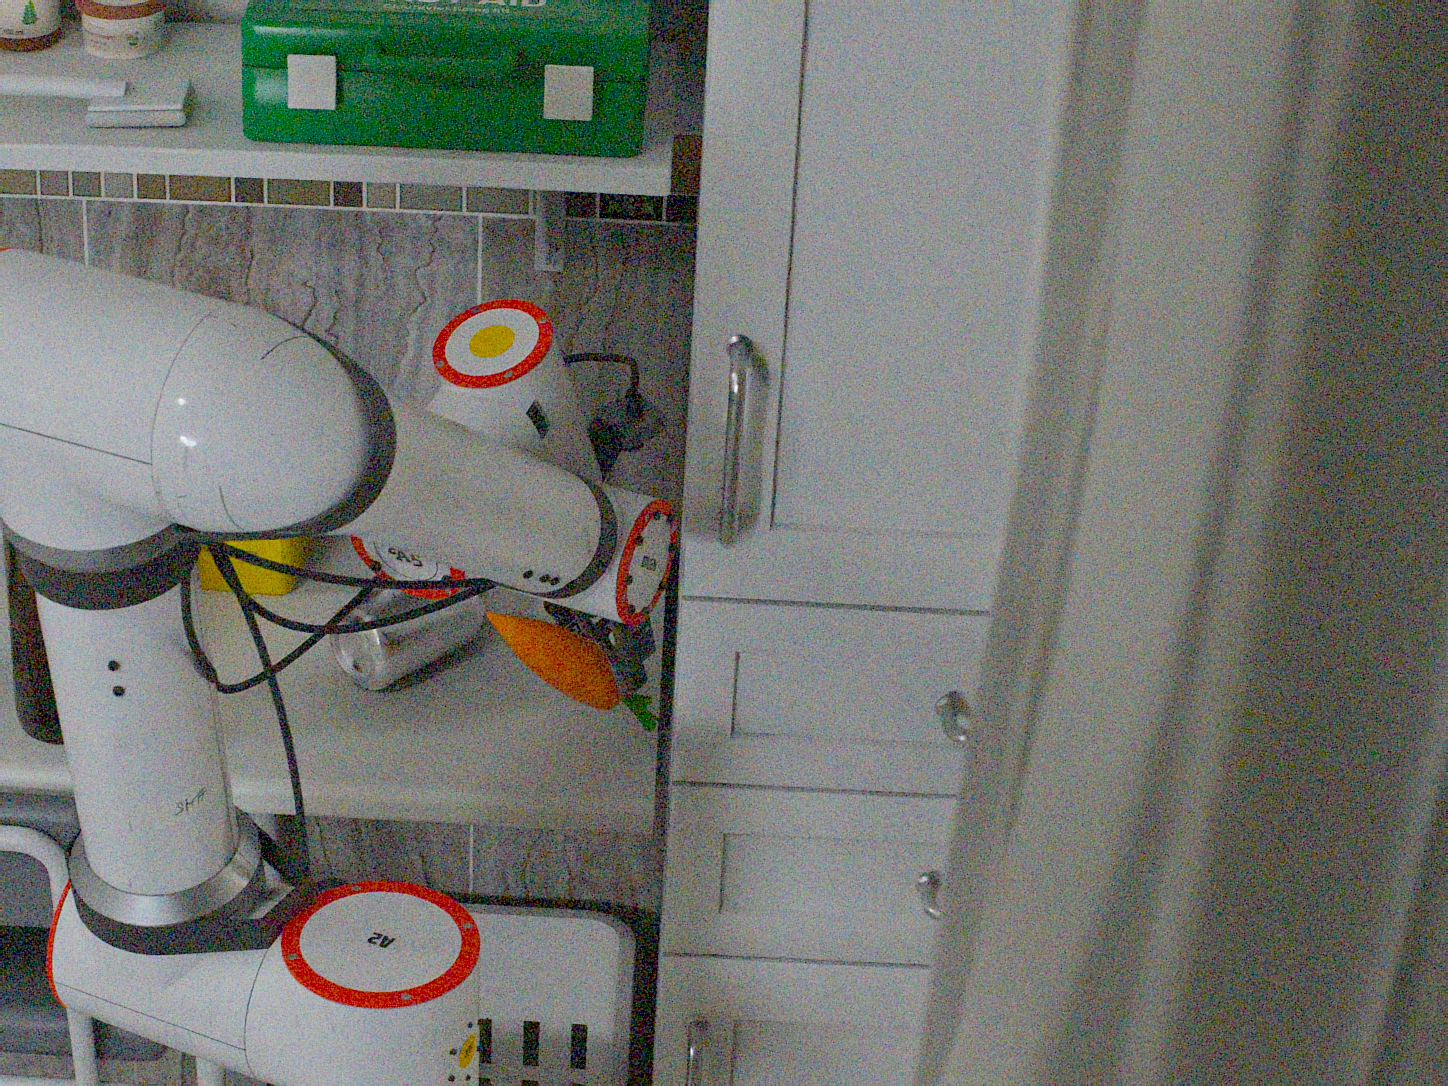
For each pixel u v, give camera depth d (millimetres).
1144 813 662
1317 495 681
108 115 2125
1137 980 779
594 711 2312
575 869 2696
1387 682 662
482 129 2106
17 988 2382
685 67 2307
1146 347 625
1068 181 637
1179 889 780
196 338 1574
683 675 2156
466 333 2040
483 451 1725
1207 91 587
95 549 1648
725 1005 2307
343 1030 1807
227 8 2295
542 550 1818
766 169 1956
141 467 1580
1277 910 720
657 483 2494
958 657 2140
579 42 2070
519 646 2226
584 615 2171
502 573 1816
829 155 1957
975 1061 730
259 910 1865
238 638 2376
